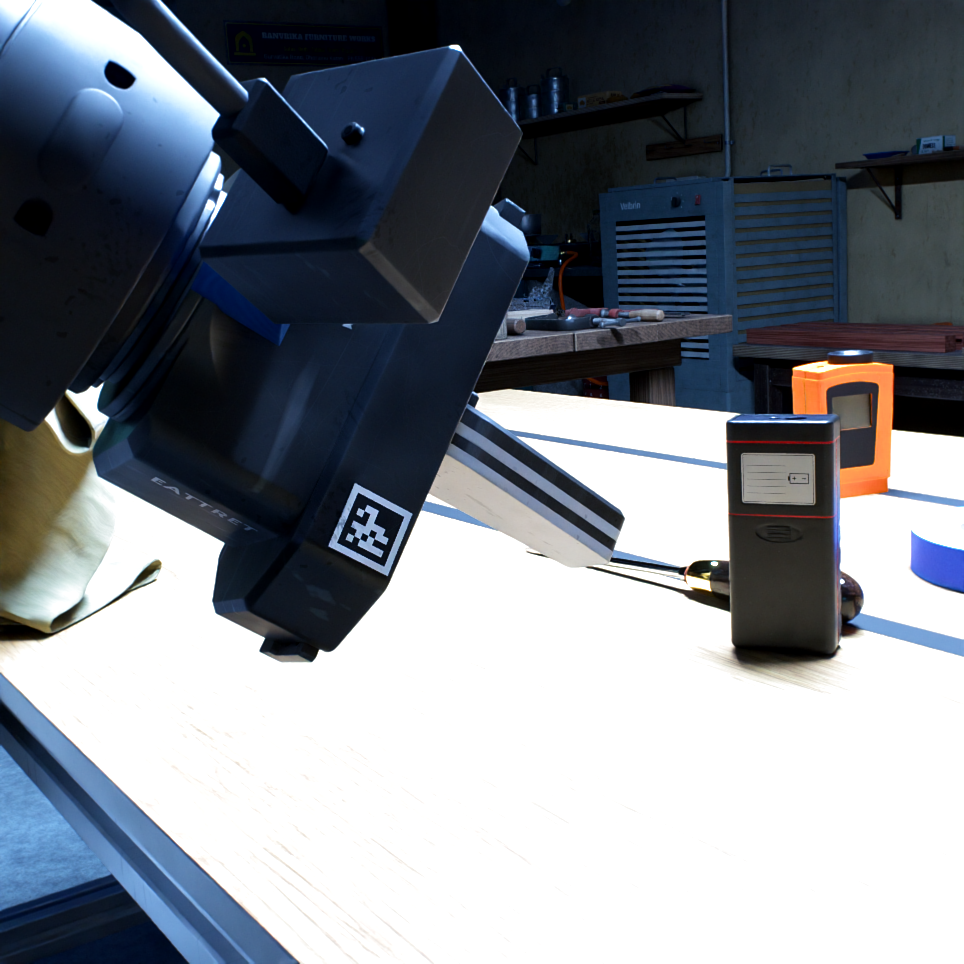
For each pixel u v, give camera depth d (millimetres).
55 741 583
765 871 409
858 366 928
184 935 498
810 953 362
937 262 4080
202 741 548
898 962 355
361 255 200
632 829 443
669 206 4181
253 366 274
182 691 613
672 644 637
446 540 888
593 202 5487
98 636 711
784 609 606
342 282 211
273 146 205
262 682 618
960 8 3874
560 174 5651
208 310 265
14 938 1396
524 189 5894
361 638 678
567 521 324
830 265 4282
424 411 290
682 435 1272
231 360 271
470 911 396
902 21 4053
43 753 676
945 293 4073
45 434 727
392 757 518
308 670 632
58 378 256
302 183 210
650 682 586
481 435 310
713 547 823
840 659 600
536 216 5437
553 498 322
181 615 743
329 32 6224
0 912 1427
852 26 4217
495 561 822
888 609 672
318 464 279
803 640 605
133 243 247
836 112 4326
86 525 744
